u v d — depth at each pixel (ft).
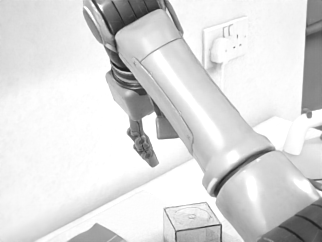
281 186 1.505
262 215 1.482
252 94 4.681
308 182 1.535
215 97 1.671
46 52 3.206
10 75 3.086
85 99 3.486
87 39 3.380
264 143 1.602
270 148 1.620
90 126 3.569
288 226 1.431
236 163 1.561
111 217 3.604
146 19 1.816
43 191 3.445
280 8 4.642
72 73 3.368
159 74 1.720
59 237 3.437
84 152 3.590
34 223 3.461
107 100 3.611
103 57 3.499
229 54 4.170
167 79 1.706
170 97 1.699
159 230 3.459
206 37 4.063
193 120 1.649
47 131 3.351
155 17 1.809
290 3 4.721
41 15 3.123
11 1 2.977
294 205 1.498
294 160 3.908
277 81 4.886
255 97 4.722
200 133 1.632
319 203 1.472
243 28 4.328
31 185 3.372
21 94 3.164
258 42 4.555
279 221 1.482
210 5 4.049
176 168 4.212
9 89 3.104
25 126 3.236
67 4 3.220
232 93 4.491
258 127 4.776
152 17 1.816
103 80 3.546
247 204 1.500
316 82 6.569
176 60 1.723
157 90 1.730
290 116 5.178
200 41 4.074
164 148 4.103
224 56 4.137
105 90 3.578
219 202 1.604
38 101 3.254
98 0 1.818
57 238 3.428
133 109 2.132
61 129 3.419
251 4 4.368
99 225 3.509
